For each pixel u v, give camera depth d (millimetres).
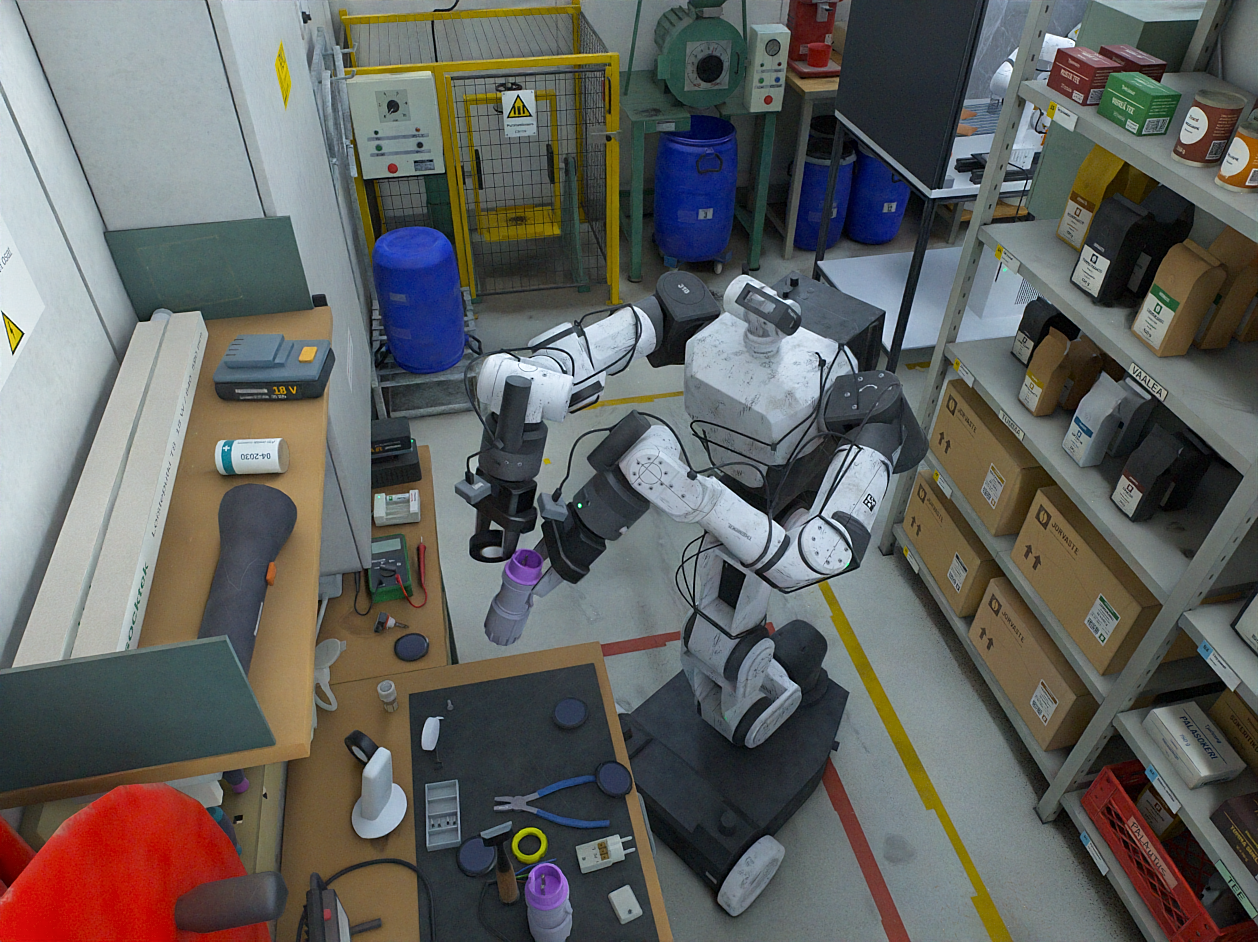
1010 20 3626
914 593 2906
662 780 2184
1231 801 1736
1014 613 2338
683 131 4269
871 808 2339
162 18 865
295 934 1244
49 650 655
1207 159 1623
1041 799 2304
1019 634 2329
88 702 564
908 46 3089
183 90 910
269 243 1019
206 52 892
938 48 2916
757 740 2165
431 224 4208
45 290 816
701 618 1905
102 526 758
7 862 555
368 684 1562
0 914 306
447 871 1312
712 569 1836
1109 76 1795
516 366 1175
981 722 2540
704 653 1928
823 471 1728
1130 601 1921
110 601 691
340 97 2997
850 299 1523
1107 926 2113
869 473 1285
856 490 1269
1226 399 1681
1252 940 1897
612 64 3537
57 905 340
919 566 2797
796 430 1416
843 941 2086
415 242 3257
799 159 4277
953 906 2148
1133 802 2193
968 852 2250
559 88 4487
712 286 4412
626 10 4307
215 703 590
